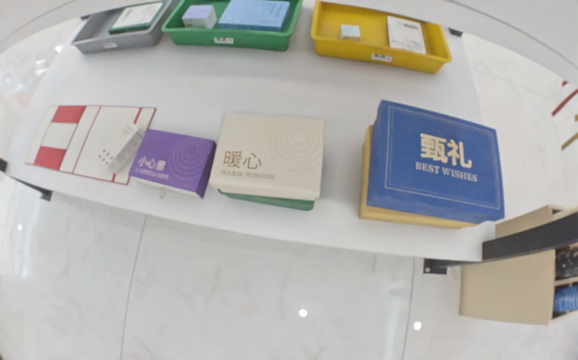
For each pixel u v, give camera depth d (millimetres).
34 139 567
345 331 649
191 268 703
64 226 731
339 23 683
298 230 495
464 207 359
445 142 395
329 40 569
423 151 389
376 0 67
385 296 679
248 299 678
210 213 504
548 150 843
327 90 602
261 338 642
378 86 609
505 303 470
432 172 377
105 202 509
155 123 574
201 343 632
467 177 375
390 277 697
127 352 608
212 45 649
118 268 694
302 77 615
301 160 415
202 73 623
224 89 604
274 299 679
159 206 508
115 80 626
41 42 1124
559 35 51
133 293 671
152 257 710
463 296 652
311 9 711
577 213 238
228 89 603
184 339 634
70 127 574
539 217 417
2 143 859
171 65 636
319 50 617
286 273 702
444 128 404
